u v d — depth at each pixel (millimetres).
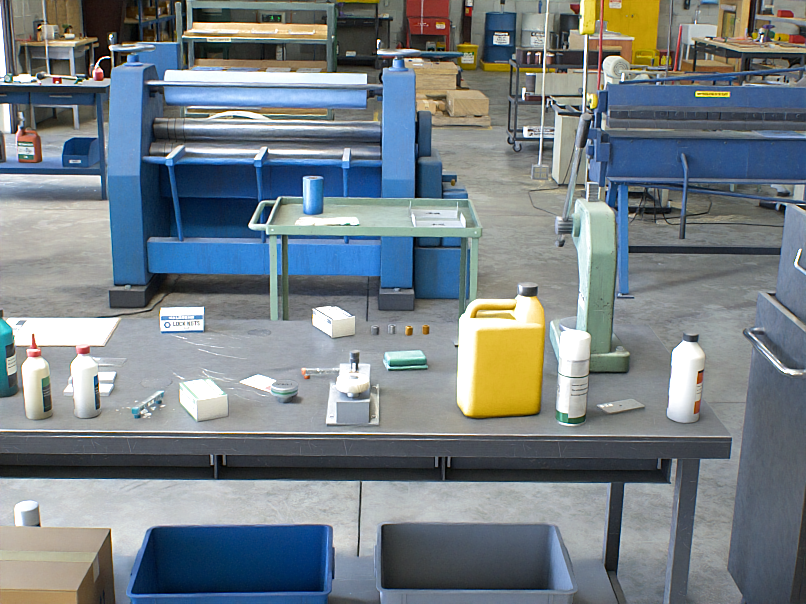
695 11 20999
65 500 3937
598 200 2768
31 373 2324
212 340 2871
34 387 2333
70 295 6332
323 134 6320
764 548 2967
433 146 11786
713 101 6506
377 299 6366
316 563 2992
